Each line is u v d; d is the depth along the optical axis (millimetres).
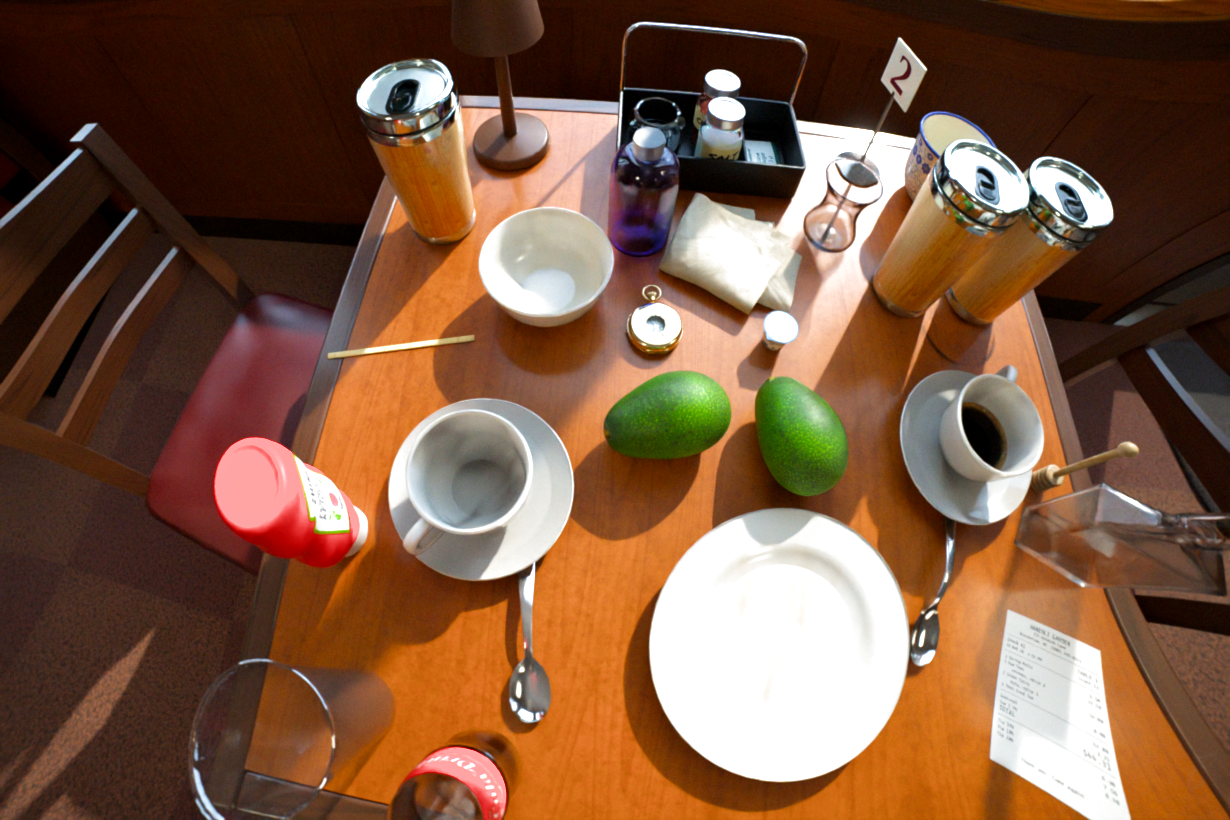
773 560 400
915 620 376
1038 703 337
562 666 375
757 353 503
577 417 476
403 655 378
